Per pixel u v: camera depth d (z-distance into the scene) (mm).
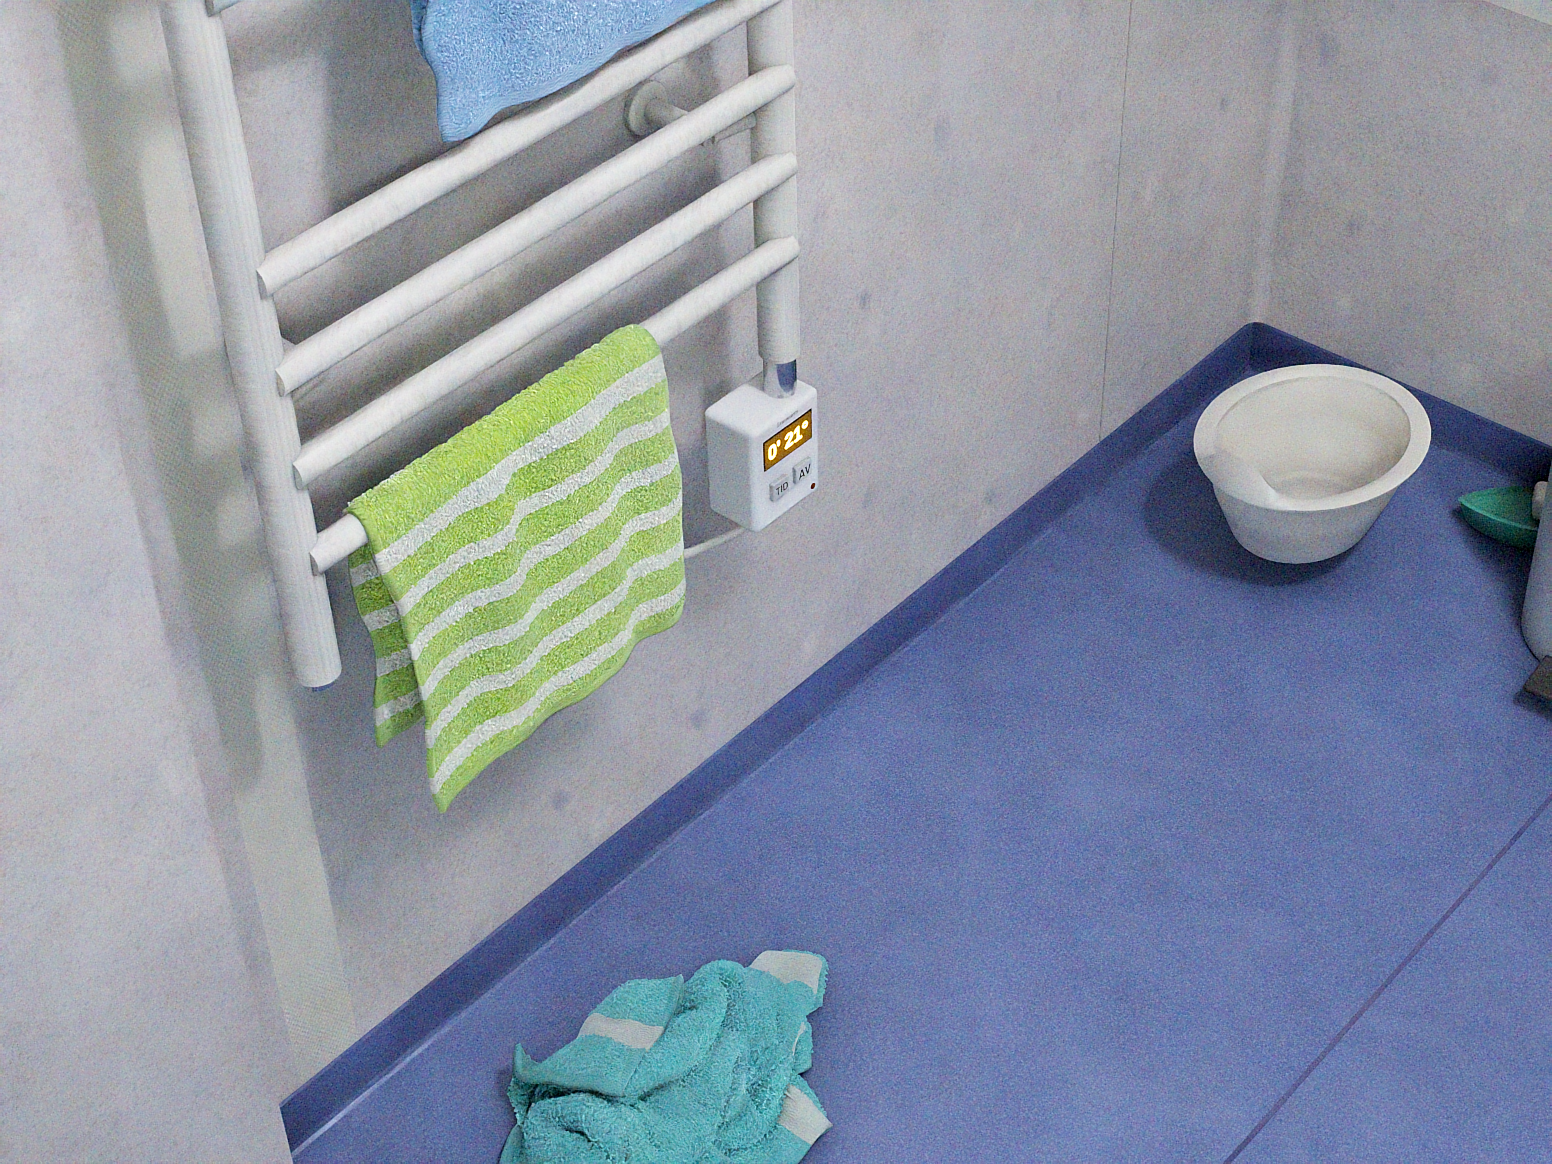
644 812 2214
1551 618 2371
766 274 1838
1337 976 2129
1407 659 2420
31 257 1370
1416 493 2608
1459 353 2585
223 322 1485
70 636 1510
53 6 1392
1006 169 2228
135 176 1486
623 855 2216
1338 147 2555
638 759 2174
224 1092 1815
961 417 2352
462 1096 2058
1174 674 2412
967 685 2408
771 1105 2014
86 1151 1724
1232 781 2304
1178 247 2543
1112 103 2321
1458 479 2623
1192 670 2416
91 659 1532
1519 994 2110
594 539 1797
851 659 2380
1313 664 2418
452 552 1691
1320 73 2523
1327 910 2185
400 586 1658
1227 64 2459
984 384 2359
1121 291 2489
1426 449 2410
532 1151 1954
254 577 1709
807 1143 1993
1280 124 2585
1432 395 2636
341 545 1608
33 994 1618
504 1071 2076
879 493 2296
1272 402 2511
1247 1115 2024
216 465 1637
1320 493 2530
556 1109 1959
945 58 2082
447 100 1504
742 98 1733
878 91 2028
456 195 1703
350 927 1959
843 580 2312
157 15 1449
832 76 1972
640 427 1790
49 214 1367
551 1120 1967
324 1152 2020
